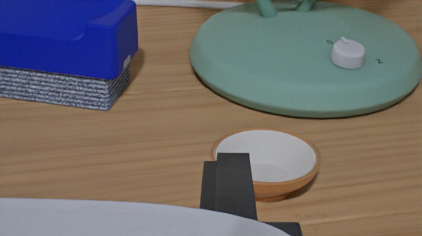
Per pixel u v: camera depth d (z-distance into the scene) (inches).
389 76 21.45
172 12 27.24
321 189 18.52
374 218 17.62
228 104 21.85
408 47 22.90
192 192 18.27
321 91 20.81
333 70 21.35
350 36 22.78
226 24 23.72
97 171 18.89
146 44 24.99
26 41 20.76
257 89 21.12
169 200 17.98
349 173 19.12
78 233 2.31
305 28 23.07
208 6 27.11
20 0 21.75
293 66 21.44
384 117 21.47
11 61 21.10
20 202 2.57
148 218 2.45
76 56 20.64
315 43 22.28
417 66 22.46
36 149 19.64
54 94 21.41
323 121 21.20
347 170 19.23
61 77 21.12
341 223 17.43
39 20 21.11
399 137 20.61
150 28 26.05
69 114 21.14
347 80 21.05
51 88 21.35
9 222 2.39
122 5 21.38
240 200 4.20
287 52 21.94
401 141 20.44
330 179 18.88
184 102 21.87
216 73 21.85
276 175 18.59
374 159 19.68
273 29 23.01
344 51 21.32
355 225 17.39
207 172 4.91
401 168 19.37
